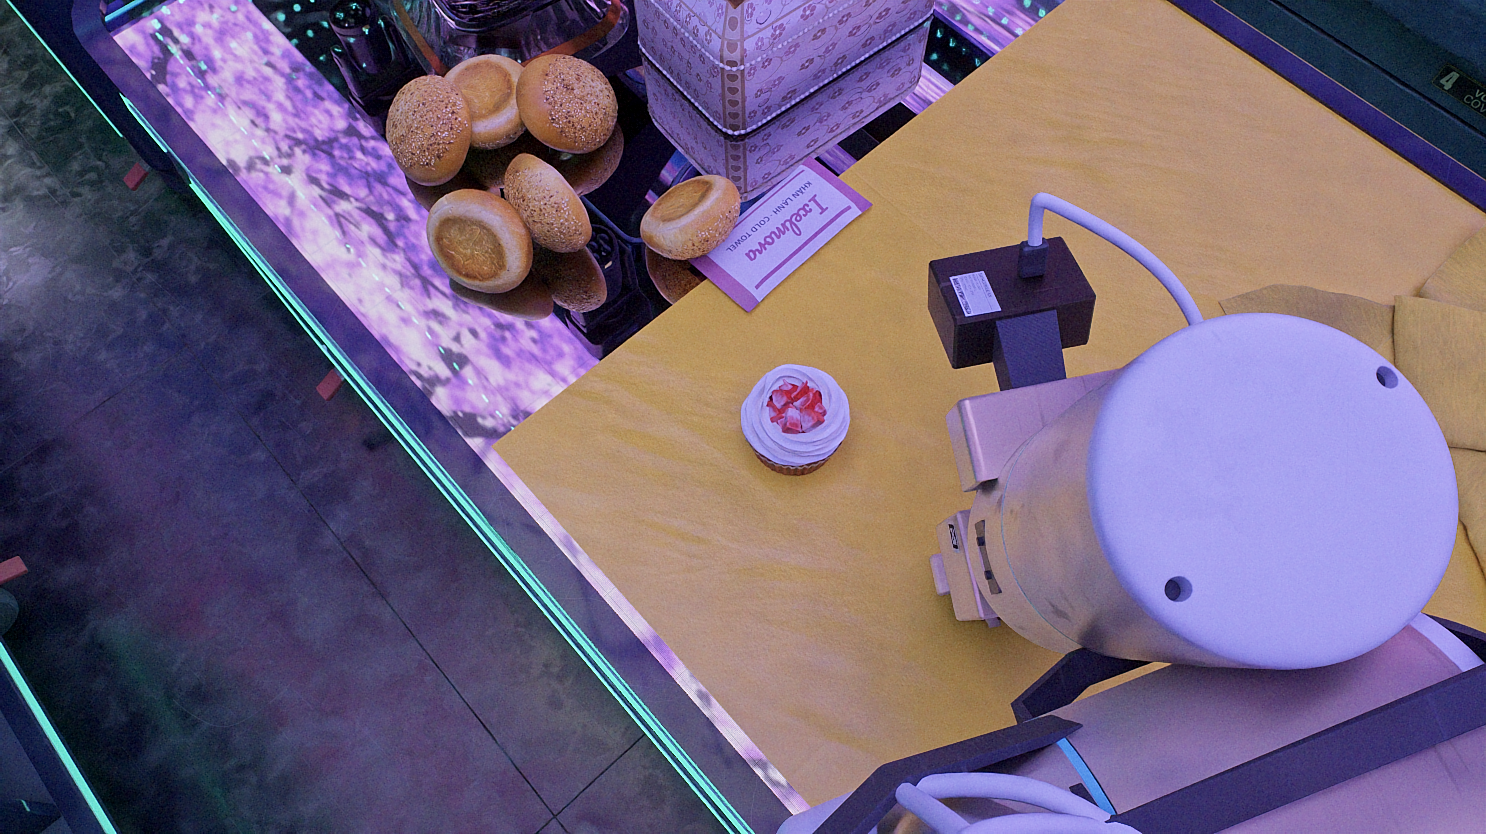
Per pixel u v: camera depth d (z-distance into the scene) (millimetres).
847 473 666
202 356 1397
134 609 1252
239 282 1445
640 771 1165
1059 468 319
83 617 1249
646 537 650
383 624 1239
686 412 686
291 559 1275
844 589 634
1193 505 275
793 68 757
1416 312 690
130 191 1514
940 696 606
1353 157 764
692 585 637
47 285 1448
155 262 1461
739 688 610
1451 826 272
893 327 710
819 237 730
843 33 765
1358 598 270
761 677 613
